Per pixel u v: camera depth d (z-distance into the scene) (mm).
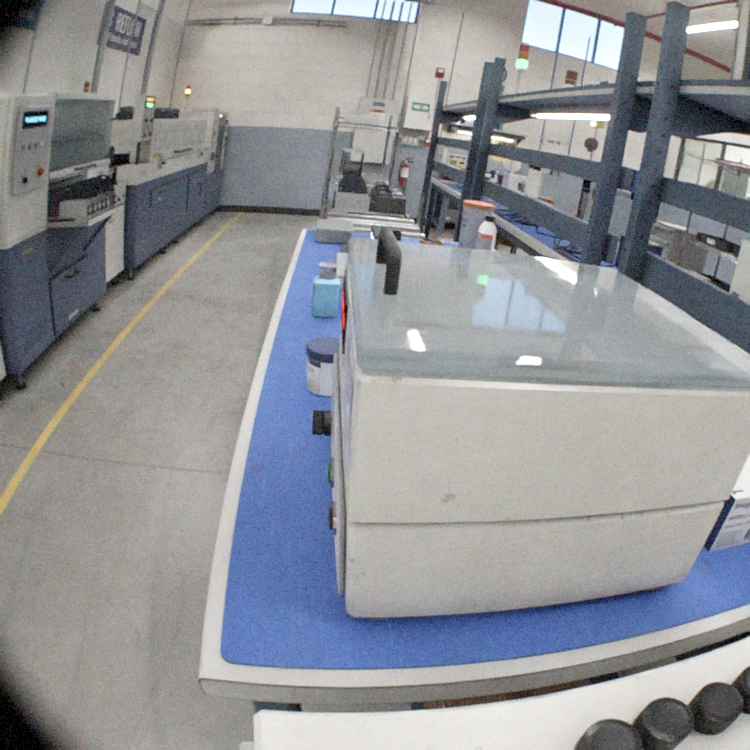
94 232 2608
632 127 1568
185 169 4480
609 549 452
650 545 466
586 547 442
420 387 337
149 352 2560
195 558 1407
